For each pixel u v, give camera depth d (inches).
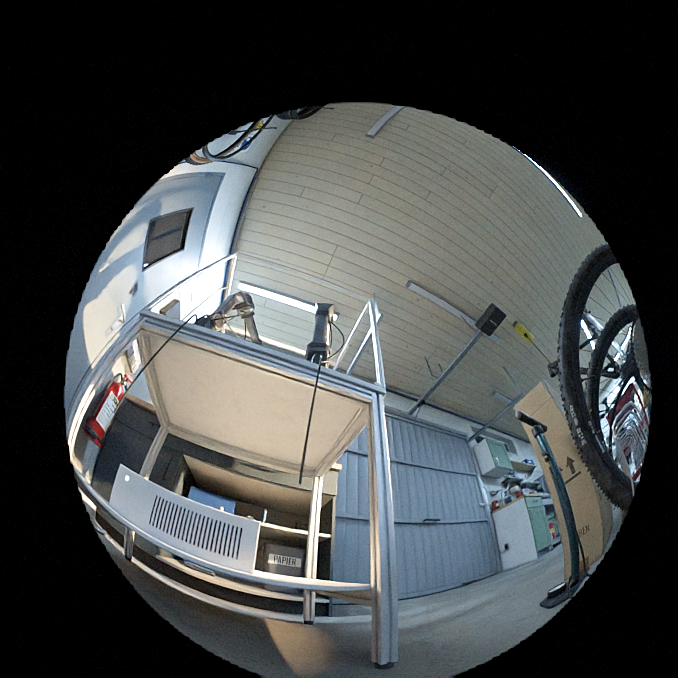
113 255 14.69
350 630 21.51
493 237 68.59
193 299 61.78
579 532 15.99
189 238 41.19
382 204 64.44
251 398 30.23
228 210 51.59
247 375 27.21
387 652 9.33
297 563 41.54
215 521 15.17
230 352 22.78
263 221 66.95
